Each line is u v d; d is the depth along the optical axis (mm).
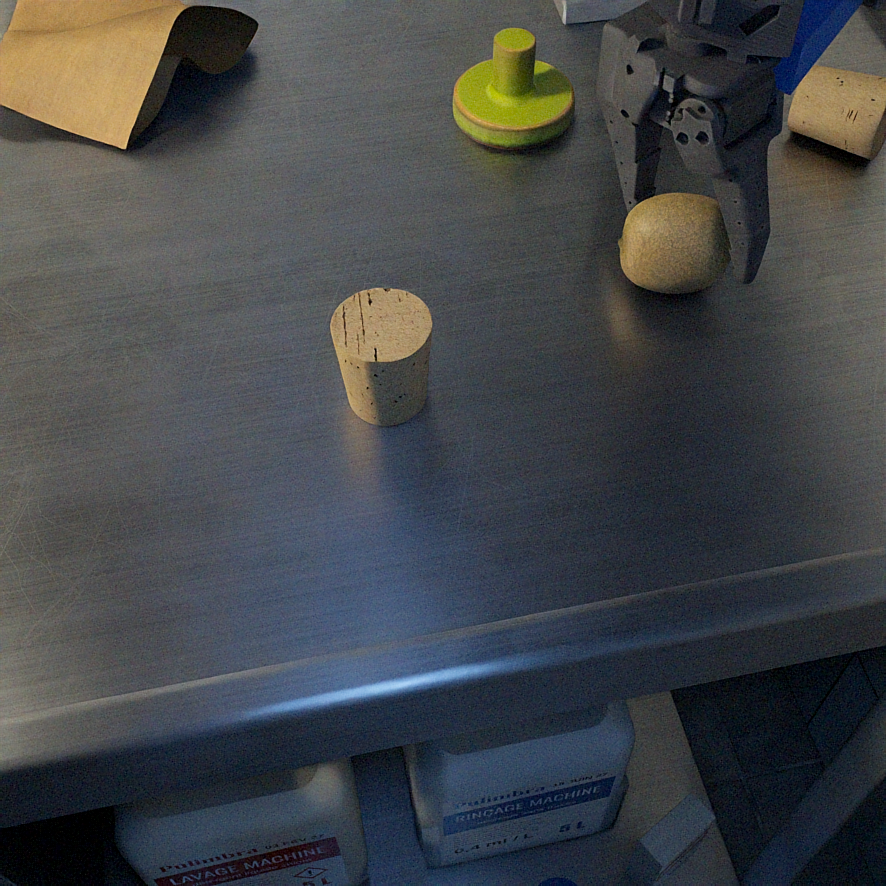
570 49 615
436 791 870
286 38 624
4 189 545
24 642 394
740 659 408
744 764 1260
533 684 386
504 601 403
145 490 434
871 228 524
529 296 498
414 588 406
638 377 468
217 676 374
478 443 447
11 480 437
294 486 434
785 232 523
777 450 444
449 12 639
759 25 406
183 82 599
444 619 398
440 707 385
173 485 435
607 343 480
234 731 365
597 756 881
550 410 457
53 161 558
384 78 600
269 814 844
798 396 461
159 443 448
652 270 474
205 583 408
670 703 1137
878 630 415
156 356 477
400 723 388
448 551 416
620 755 888
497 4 643
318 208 535
